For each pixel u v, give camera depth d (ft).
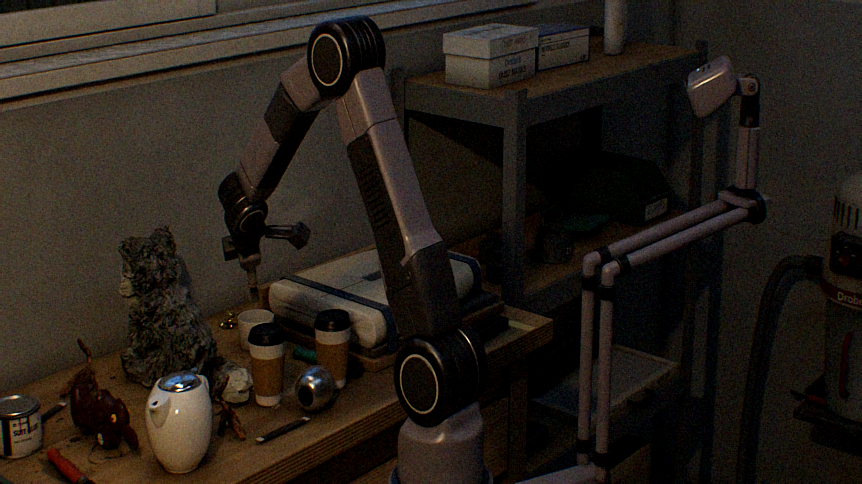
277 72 8.518
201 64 7.989
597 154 11.519
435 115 9.915
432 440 5.263
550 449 9.946
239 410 6.978
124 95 7.549
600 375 5.600
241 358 7.658
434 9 9.626
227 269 8.407
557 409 10.437
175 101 7.863
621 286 12.603
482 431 5.394
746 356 12.786
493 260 9.453
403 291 5.285
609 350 5.570
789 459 12.652
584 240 10.397
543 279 9.499
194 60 7.857
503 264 9.025
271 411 6.971
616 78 9.718
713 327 12.982
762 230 12.445
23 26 7.234
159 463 6.384
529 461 9.756
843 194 10.929
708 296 12.962
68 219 7.353
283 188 8.715
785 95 12.057
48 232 7.256
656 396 10.978
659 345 13.422
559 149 11.374
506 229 8.955
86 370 7.128
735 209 5.859
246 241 6.087
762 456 12.848
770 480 12.831
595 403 10.624
